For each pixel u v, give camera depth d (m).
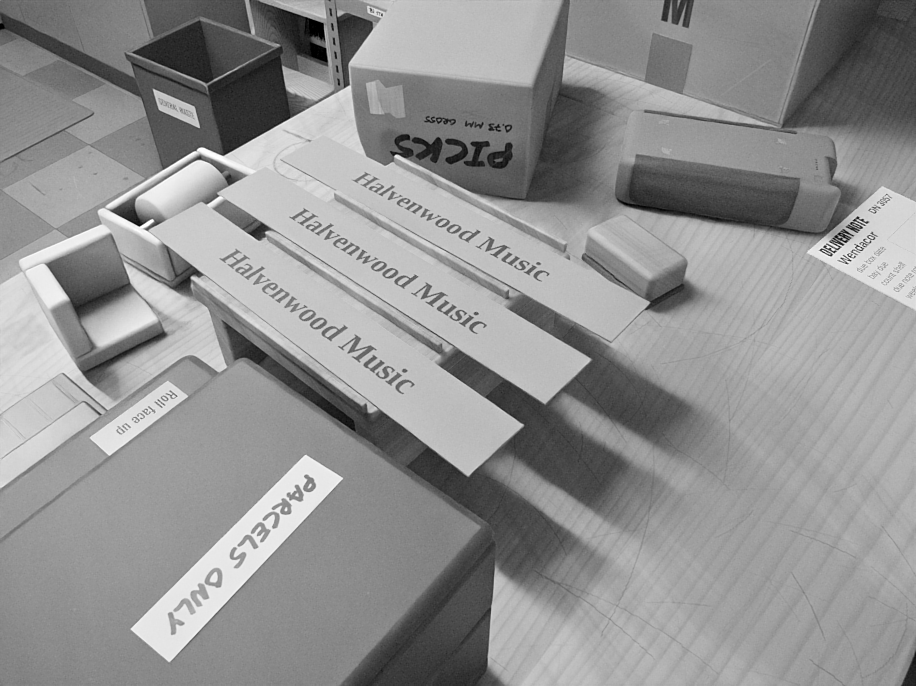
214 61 2.167
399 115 0.714
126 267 0.687
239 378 0.387
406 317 0.521
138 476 0.348
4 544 0.324
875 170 0.788
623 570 0.488
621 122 0.849
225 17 2.414
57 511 0.335
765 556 0.494
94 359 0.599
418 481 0.347
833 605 0.470
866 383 0.592
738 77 0.838
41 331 0.633
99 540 0.326
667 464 0.543
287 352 0.491
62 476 0.387
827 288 0.666
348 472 0.349
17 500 0.377
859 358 0.610
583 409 0.576
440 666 0.358
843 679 0.439
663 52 0.873
